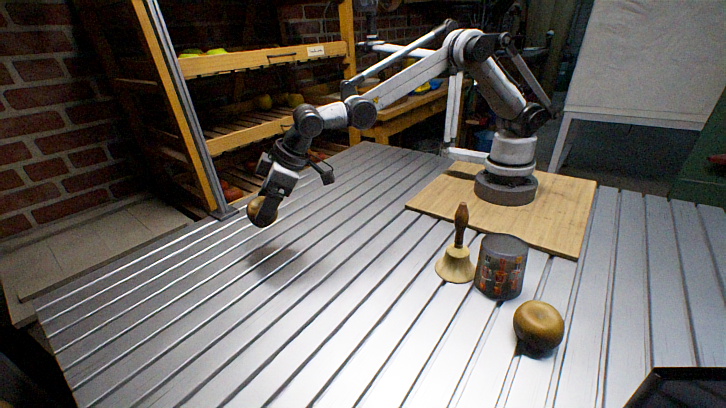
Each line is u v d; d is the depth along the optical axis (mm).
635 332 475
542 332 427
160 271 665
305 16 1637
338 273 627
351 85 582
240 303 572
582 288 556
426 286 582
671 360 434
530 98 3773
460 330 495
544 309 453
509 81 678
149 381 452
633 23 1502
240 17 1377
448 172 983
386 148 1251
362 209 854
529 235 676
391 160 1136
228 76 1411
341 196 927
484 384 420
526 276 589
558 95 5216
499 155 763
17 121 952
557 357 459
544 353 453
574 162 2843
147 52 768
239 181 1323
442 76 2319
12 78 922
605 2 1526
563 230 685
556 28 3913
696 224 699
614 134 3420
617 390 404
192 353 488
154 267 678
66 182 1080
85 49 1022
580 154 2995
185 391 436
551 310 448
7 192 981
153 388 444
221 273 648
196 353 487
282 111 1425
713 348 446
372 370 446
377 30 2111
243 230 796
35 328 728
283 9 1525
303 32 1654
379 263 646
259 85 1543
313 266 665
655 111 1587
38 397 682
